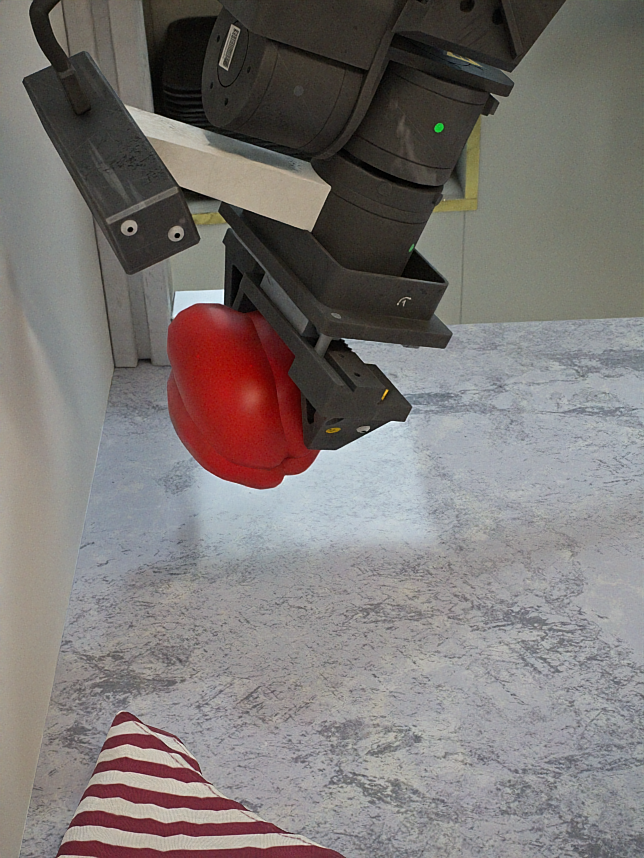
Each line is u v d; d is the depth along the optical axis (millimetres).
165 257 480
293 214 553
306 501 754
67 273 722
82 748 610
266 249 575
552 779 587
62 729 620
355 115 517
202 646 661
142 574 707
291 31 491
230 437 585
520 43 509
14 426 583
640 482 759
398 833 566
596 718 615
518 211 2108
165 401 841
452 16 496
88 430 768
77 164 491
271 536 729
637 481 759
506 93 546
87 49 751
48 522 647
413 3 495
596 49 1963
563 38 1951
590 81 1991
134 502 758
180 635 668
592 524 729
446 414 820
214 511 749
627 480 760
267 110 506
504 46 511
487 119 2016
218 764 600
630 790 581
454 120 537
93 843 555
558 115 2019
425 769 594
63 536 683
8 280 582
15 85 612
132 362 872
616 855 554
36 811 582
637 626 664
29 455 611
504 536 723
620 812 572
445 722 616
